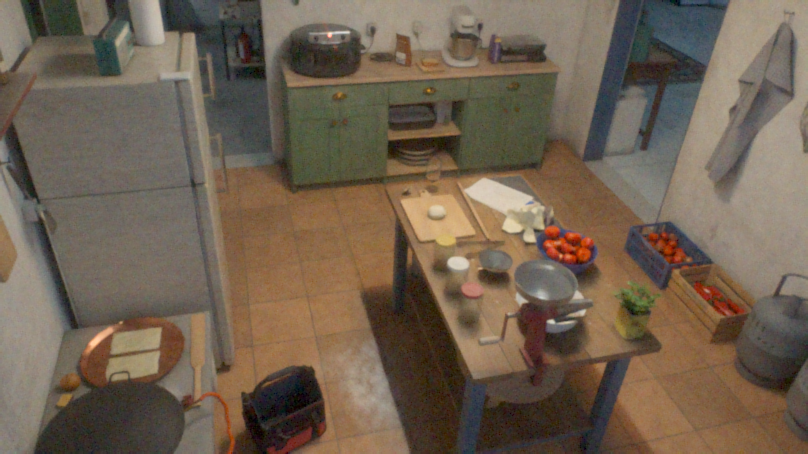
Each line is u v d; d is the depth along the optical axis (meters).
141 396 2.136
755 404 3.060
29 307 2.274
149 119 2.282
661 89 4.995
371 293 3.622
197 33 7.336
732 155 3.373
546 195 4.624
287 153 4.619
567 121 5.250
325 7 4.265
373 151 4.444
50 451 1.953
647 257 3.857
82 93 2.170
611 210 4.491
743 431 2.921
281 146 4.760
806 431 2.862
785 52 3.012
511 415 2.686
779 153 3.203
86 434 1.978
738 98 3.365
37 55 2.381
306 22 4.288
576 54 4.976
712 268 3.691
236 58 6.289
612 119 4.924
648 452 2.803
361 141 4.374
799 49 3.023
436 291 2.499
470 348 2.246
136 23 2.468
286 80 4.006
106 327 2.665
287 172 4.734
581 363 2.235
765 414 3.011
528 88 4.473
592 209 4.491
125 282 2.645
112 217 2.462
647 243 3.840
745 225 3.477
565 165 5.026
